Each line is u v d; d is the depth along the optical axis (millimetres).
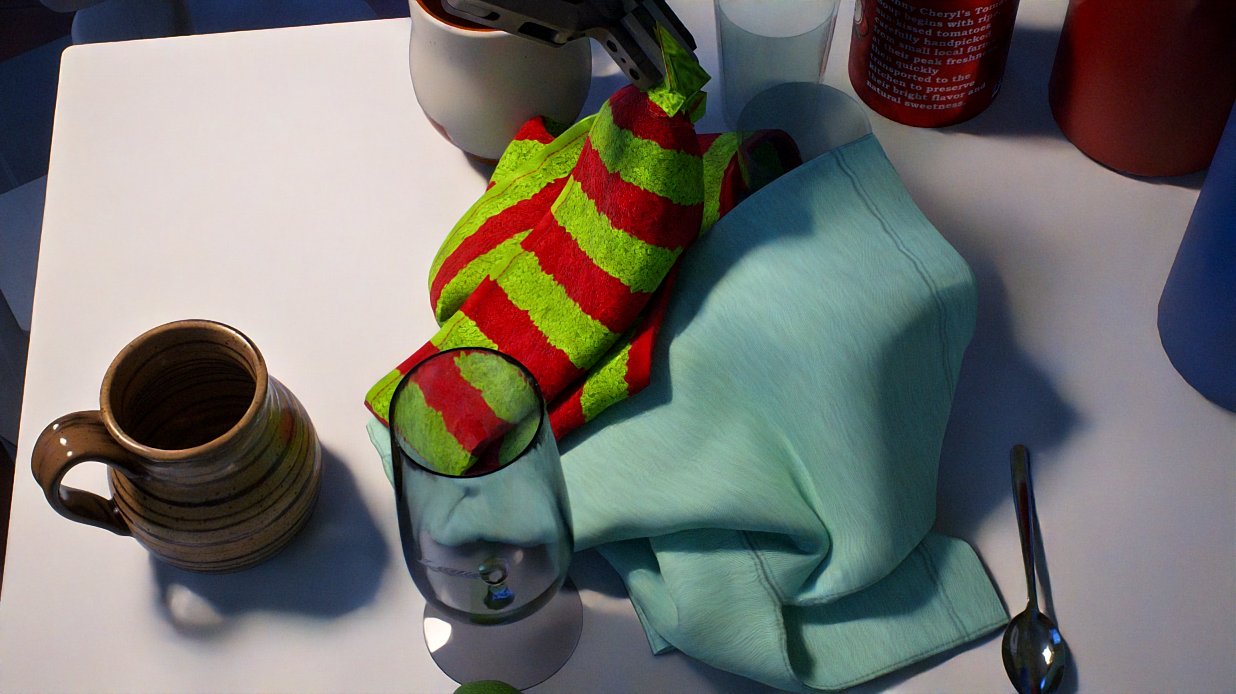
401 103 1029
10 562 868
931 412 846
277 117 1025
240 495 815
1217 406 903
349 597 854
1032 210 975
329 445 901
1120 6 901
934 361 843
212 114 1028
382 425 897
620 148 827
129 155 1012
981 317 937
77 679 833
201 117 1027
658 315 843
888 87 995
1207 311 862
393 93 1034
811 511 830
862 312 817
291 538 855
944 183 987
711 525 816
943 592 838
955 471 885
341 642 841
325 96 1033
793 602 825
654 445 835
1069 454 889
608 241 834
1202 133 953
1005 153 998
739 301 833
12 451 1456
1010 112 1015
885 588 837
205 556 831
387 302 950
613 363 837
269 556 853
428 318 944
